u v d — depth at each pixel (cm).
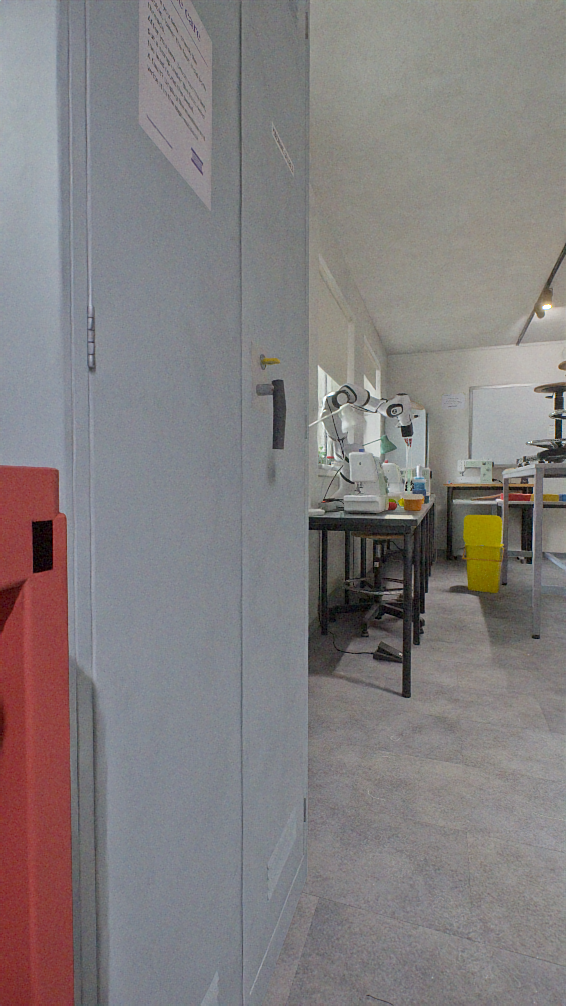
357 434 420.1
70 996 22.1
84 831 39.4
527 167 253.7
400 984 82.7
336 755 153.5
